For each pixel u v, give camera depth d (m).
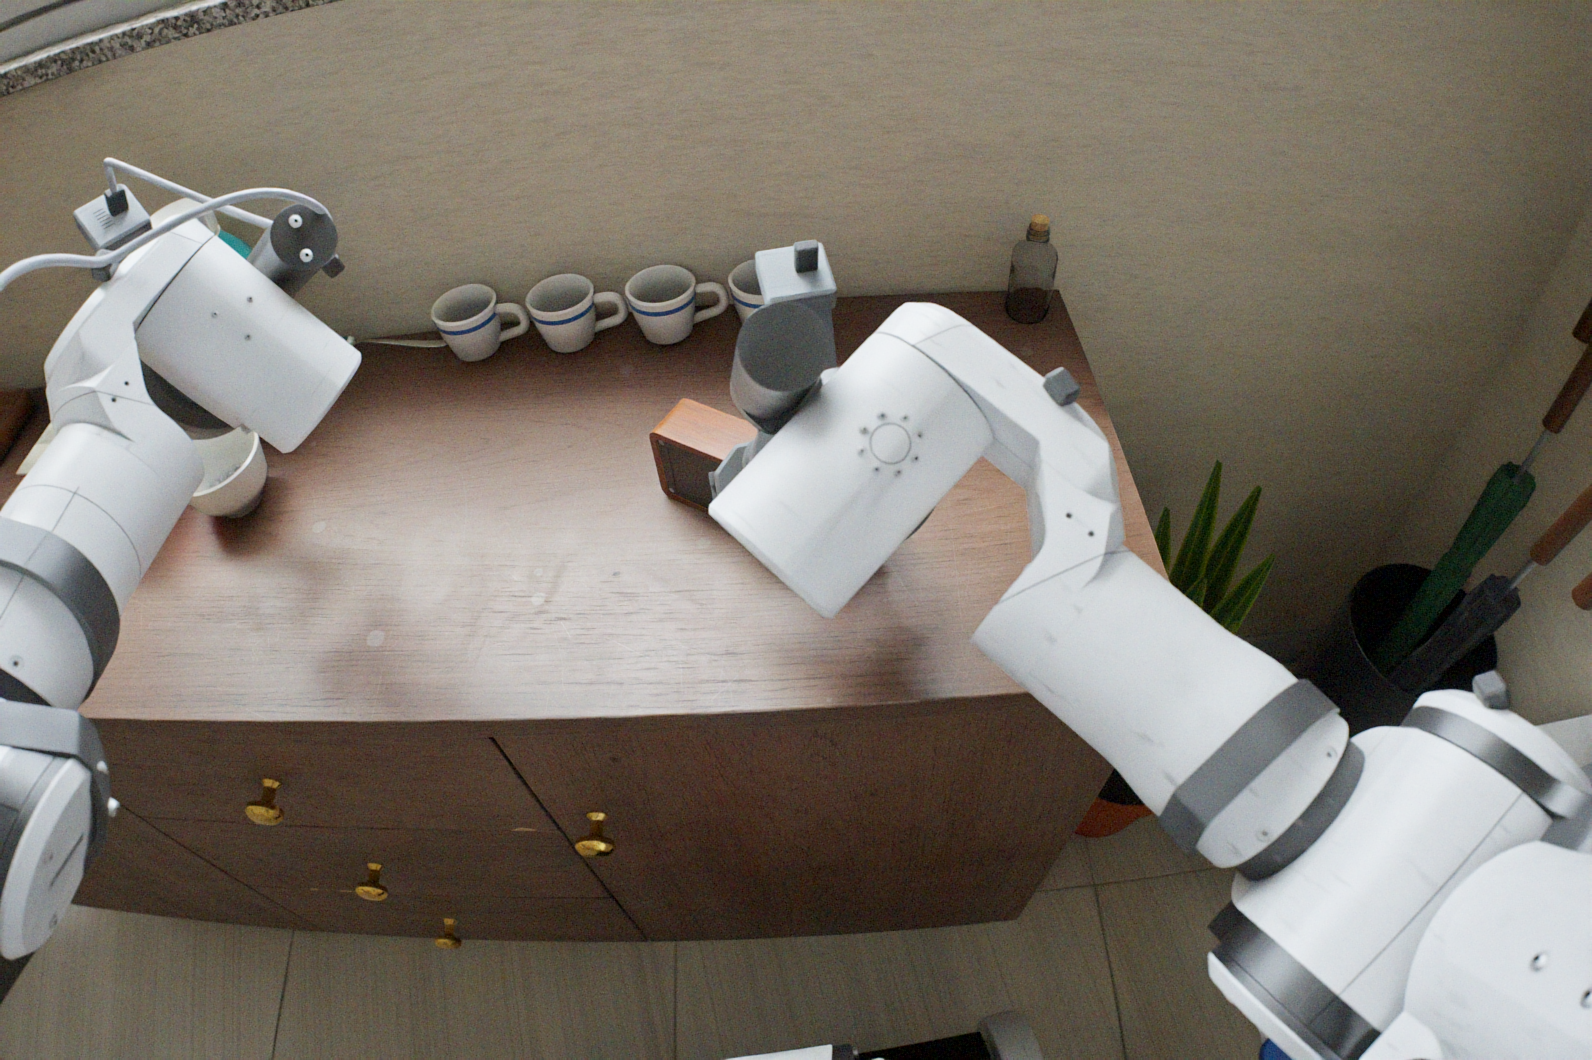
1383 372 0.930
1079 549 0.309
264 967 1.175
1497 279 0.822
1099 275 0.828
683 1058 1.106
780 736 0.617
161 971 1.159
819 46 0.649
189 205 0.618
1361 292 0.841
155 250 0.345
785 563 0.327
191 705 0.572
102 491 0.302
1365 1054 0.218
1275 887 0.274
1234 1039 1.069
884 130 0.708
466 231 0.760
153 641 0.608
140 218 0.440
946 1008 1.136
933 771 0.678
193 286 0.360
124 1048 1.073
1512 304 0.848
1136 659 0.297
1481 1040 0.177
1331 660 0.979
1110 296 0.847
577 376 0.770
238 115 0.645
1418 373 0.932
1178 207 0.767
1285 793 0.274
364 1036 1.117
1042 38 0.645
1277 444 1.021
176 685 0.583
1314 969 0.237
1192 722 0.288
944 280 0.830
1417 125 0.688
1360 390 0.952
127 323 0.327
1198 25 0.631
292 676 0.587
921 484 0.339
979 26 0.637
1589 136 0.676
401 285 0.799
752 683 0.574
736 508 0.336
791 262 0.467
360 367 0.798
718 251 0.795
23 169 0.645
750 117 0.694
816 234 0.786
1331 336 0.889
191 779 0.675
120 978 1.145
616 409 0.740
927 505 0.349
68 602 0.275
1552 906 0.182
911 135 0.712
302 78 0.629
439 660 0.593
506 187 0.729
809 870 0.858
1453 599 0.974
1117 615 0.301
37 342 0.799
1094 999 1.127
